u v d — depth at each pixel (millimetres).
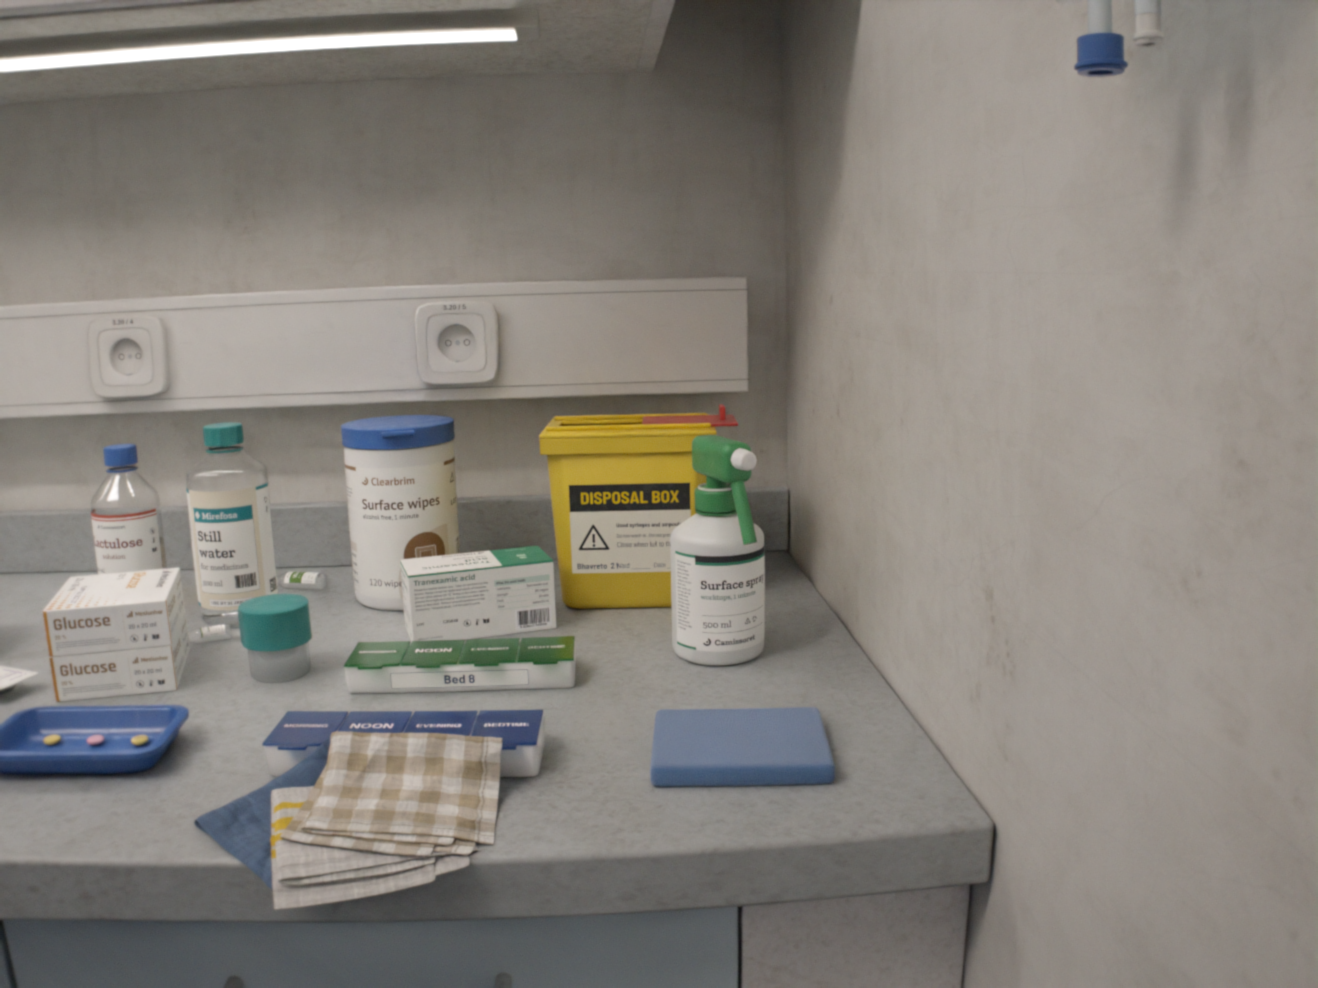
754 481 1149
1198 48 334
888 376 744
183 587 1029
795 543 1113
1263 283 308
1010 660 530
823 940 580
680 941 572
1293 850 295
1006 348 526
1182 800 361
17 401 1022
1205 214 339
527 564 878
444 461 955
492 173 1075
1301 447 293
